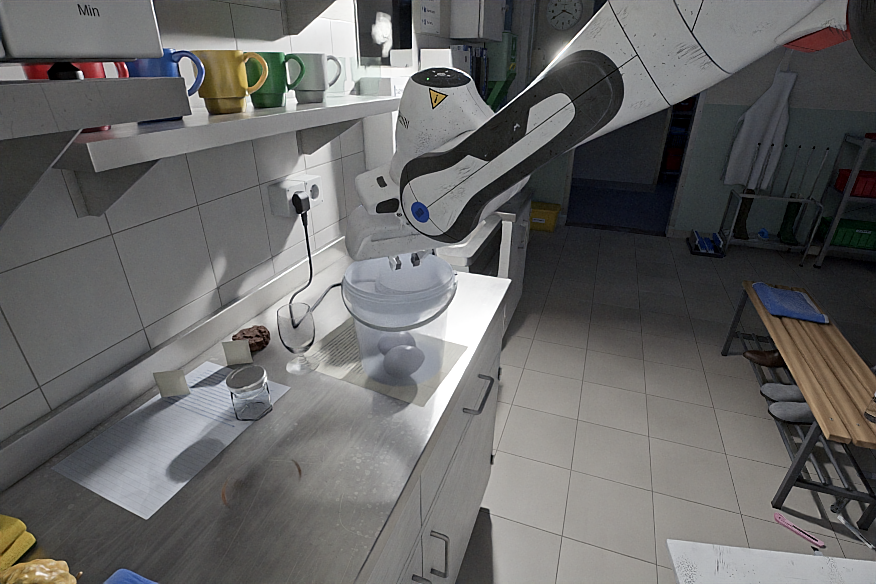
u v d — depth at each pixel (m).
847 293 3.158
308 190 1.106
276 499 0.603
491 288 1.184
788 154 3.599
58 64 0.338
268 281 1.079
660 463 1.789
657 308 2.952
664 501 1.630
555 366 2.378
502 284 1.206
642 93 0.339
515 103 0.370
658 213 4.889
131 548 0.536
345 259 1.358
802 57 3.306
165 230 0.809
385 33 1.422
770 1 0.276
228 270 0.971
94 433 0.707
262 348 0.929
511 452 1.846
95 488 0.613
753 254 3.823
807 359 1.700
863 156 3.149
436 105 0.495
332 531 0.562
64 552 0.529
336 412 0.758
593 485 1.696
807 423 1.738
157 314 0.821
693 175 3.912
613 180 5.780
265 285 1.064
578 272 3.467
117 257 0.732
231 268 0.978
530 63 3.735
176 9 0.754
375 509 0.591
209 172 0.881
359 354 0.911
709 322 2.790
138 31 0.327
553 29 3.810
